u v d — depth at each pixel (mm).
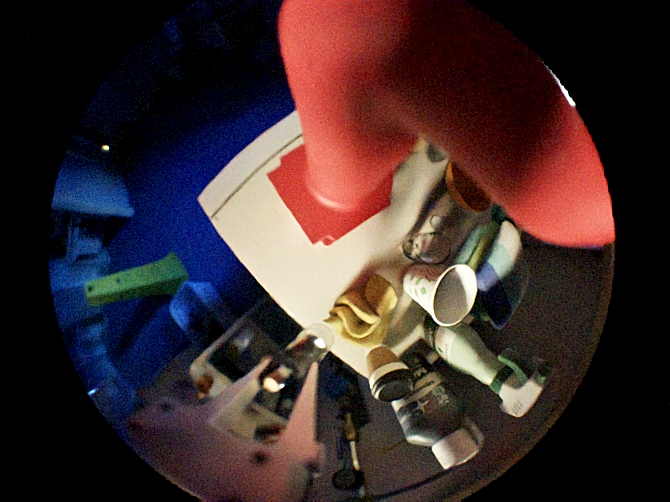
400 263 280
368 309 238
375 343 239
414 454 153
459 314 183
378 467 160
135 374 1066
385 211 276
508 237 187
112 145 697
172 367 613
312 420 65
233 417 64
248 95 1077
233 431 225
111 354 998
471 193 270
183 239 1101
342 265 275
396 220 277
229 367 1154
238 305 1143
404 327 285
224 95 1058
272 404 524
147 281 720
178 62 609
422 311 286
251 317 1015
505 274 188
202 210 1104
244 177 261
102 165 540
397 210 277
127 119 764
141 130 975
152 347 1097
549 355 90
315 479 167
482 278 194
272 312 1024
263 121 1101
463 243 286
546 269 216
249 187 263
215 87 1041
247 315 692
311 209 195
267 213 267
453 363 177
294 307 274
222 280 1131
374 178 117
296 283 273
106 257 959
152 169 1042
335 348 280
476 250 241
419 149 265
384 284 268
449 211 282
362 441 267
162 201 1071
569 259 136
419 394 179
